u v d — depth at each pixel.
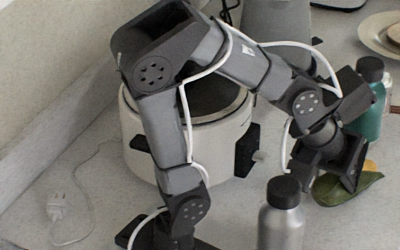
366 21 1.922
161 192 1.283
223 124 1.385
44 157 1.512
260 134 1.612
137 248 1.337
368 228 1.401
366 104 1.269
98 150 1.565
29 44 1.413
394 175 1.512
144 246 1.340
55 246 1.363
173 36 1.062
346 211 1.435
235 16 1.985
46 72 1.484
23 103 1.442
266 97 1.195
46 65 1.478
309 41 1.714
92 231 1.396
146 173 1.451
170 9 1.137
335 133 1.301
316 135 1.269
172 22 1.132
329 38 1.903
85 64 1.605
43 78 1.480
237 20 1.970
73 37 1.538
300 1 1.640
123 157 1.555
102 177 1.508
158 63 1.077
